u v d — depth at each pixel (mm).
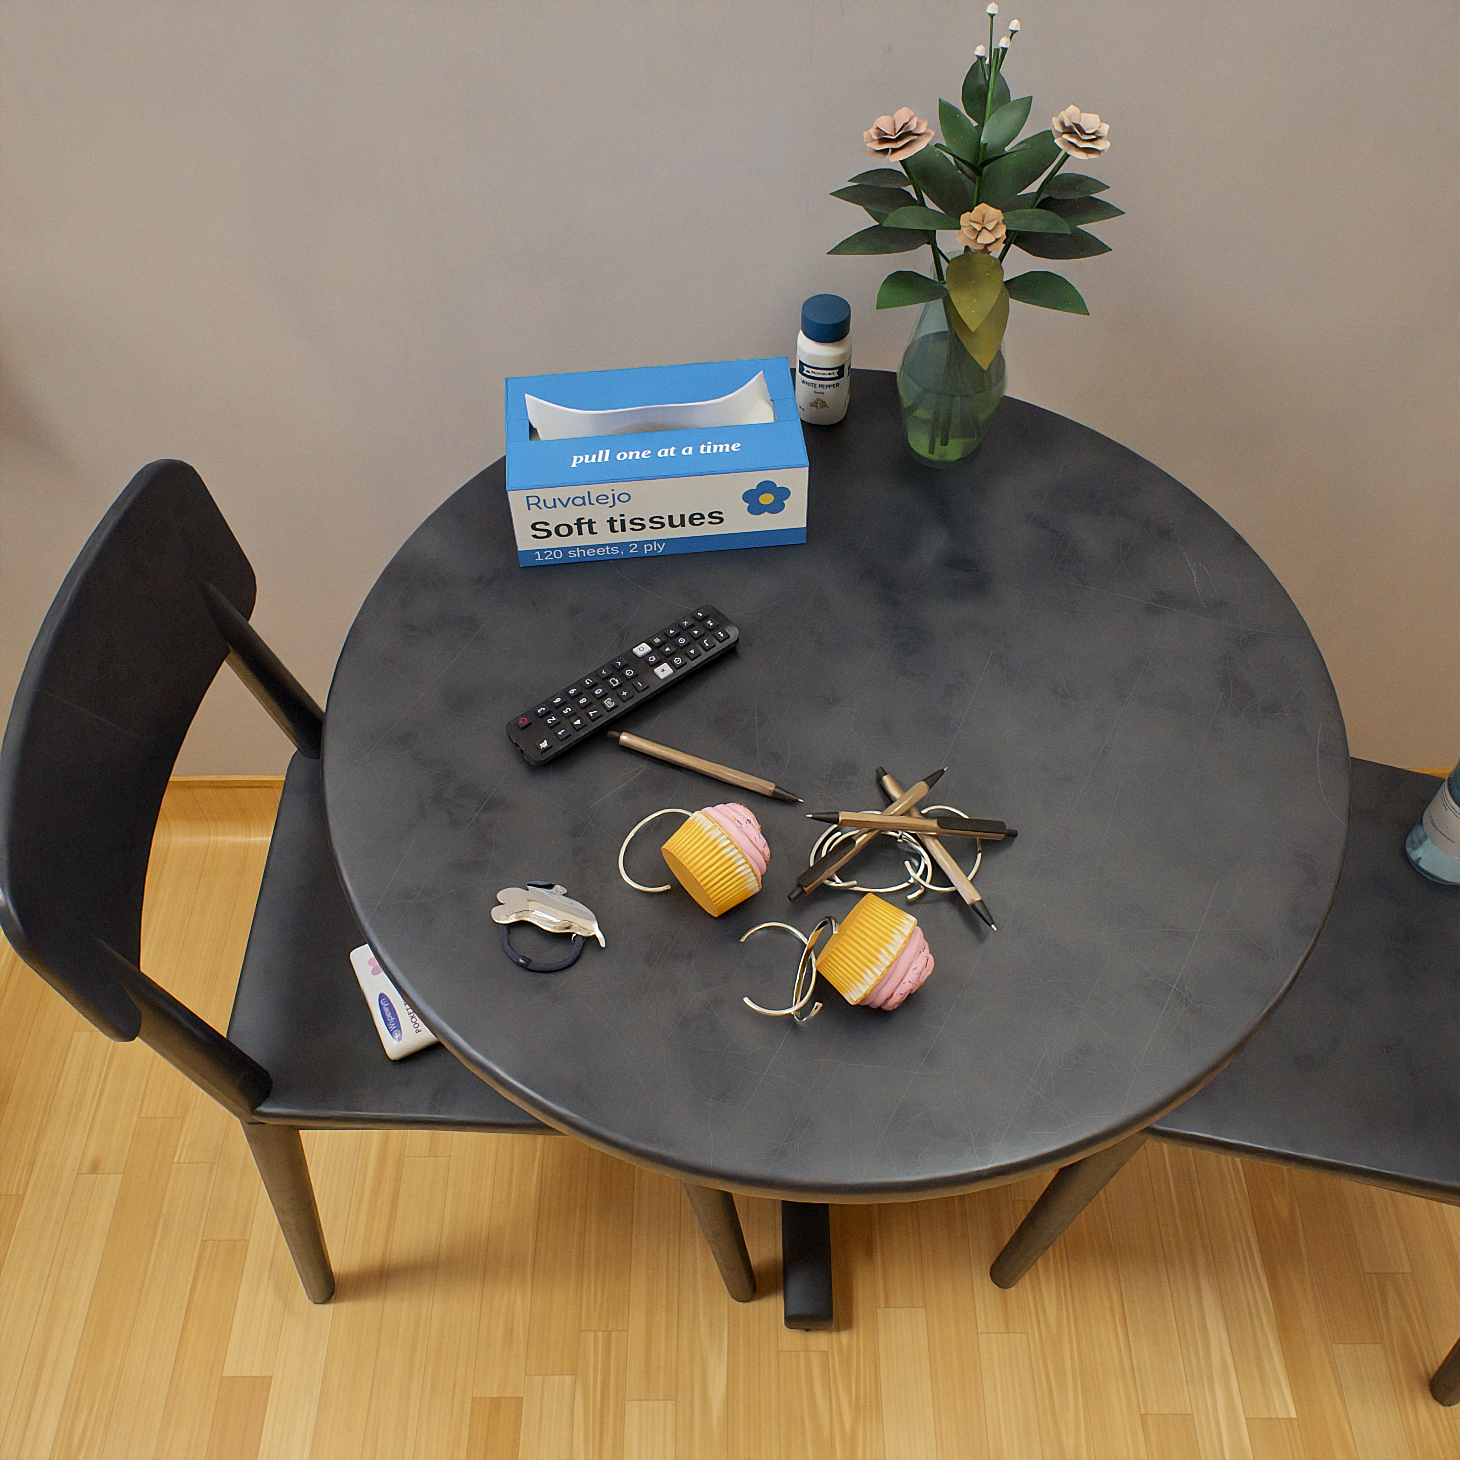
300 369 1244
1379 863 1249
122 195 1111
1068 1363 1422
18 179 1100
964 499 1108
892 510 1101
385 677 1006
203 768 1714
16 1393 1416
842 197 982
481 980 863
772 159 1087
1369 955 1195
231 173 1096
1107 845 916
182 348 1226
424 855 917
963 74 1034
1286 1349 1428
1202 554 1070
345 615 1497
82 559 1023
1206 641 1018
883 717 980
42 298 1186
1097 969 863
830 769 954
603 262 1159
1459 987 1177
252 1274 1483
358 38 1013
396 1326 1450
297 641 1530
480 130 1068
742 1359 1428
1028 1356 1427
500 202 1116
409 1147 1563
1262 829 922
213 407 1277
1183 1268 1477
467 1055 836
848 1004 851
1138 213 1123
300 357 1234
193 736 1664
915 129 941
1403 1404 1396
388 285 1176
